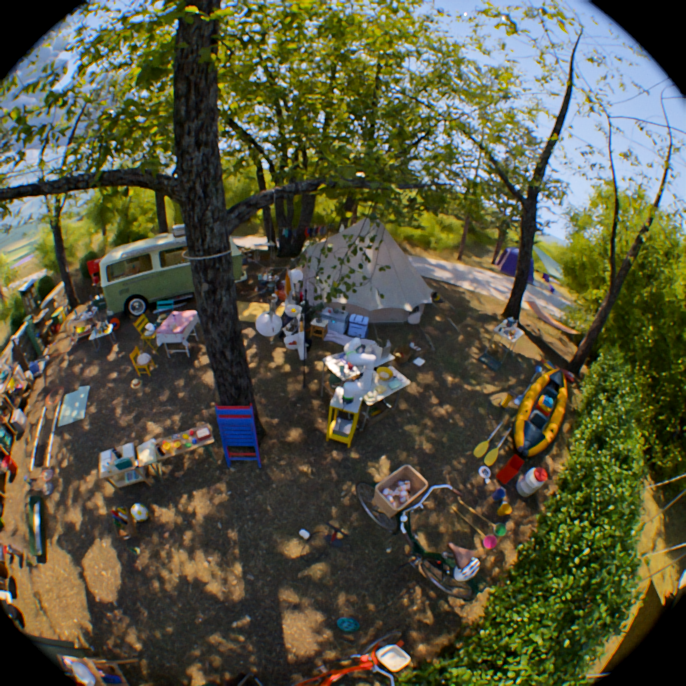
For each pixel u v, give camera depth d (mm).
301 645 1102
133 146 1808
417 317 6593
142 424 2979
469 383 4541
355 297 5802
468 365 5049
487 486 2696
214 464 2748
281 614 1383
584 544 794
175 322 4164
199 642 872
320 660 962
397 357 4845
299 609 1457
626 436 1467
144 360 3775
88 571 945
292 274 4791
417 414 3820
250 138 6638
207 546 1855
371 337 5632
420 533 2231
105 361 3936
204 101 885
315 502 2535
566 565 885
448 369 4875
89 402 2997
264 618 1312
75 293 5675
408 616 1390
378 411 3752
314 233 9734
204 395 3709
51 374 3184
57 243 4292
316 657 991
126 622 685
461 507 2477
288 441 3226
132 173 1030
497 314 7775
